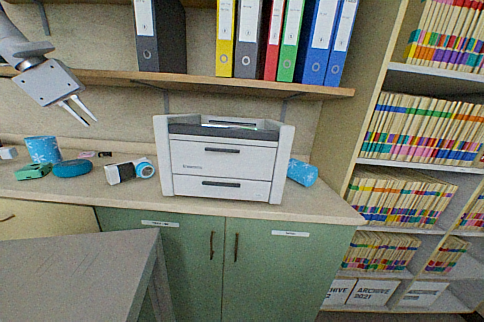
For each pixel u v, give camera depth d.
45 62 0.370
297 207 0.495
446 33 0.427
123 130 0.861
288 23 0.445
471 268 0.829
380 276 0.773
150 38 0.471
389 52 0.431
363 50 0.521
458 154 0.555
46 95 0.394
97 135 0.873
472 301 0.884
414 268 0.775
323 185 0.670
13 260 0.263
